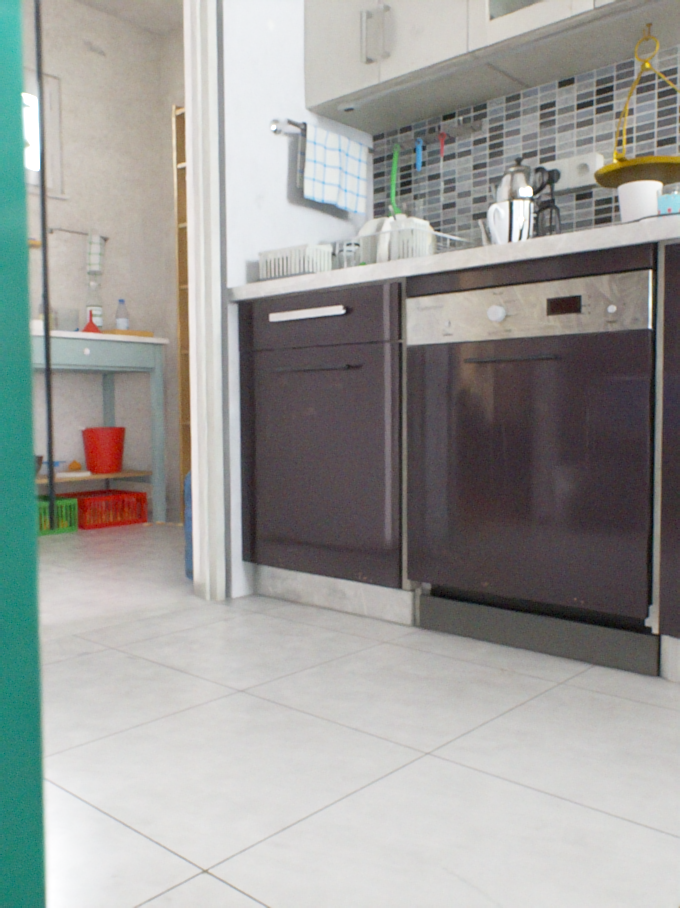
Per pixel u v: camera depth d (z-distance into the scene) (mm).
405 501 2058
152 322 4573
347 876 979
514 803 1157
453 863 1005
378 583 2103
